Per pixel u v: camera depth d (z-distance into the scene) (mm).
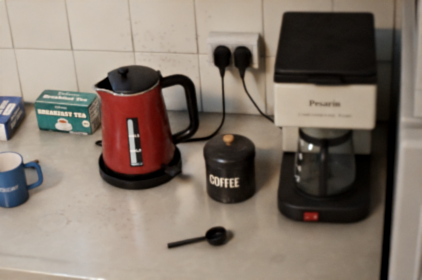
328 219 1674
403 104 1398
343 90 1539
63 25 2098
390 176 2046
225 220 1737
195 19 1988
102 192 1873
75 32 2098
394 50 1881
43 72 2185
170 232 1727
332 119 1574
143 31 2042
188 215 1767
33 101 2240
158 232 1732
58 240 1749
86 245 1724
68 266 1675
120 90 1787
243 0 1926
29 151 2049
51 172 1962
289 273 1578
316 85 1550
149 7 2005
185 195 1826
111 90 1895
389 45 1873
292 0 1890
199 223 1740
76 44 2114
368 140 1775
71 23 2088
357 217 1664
